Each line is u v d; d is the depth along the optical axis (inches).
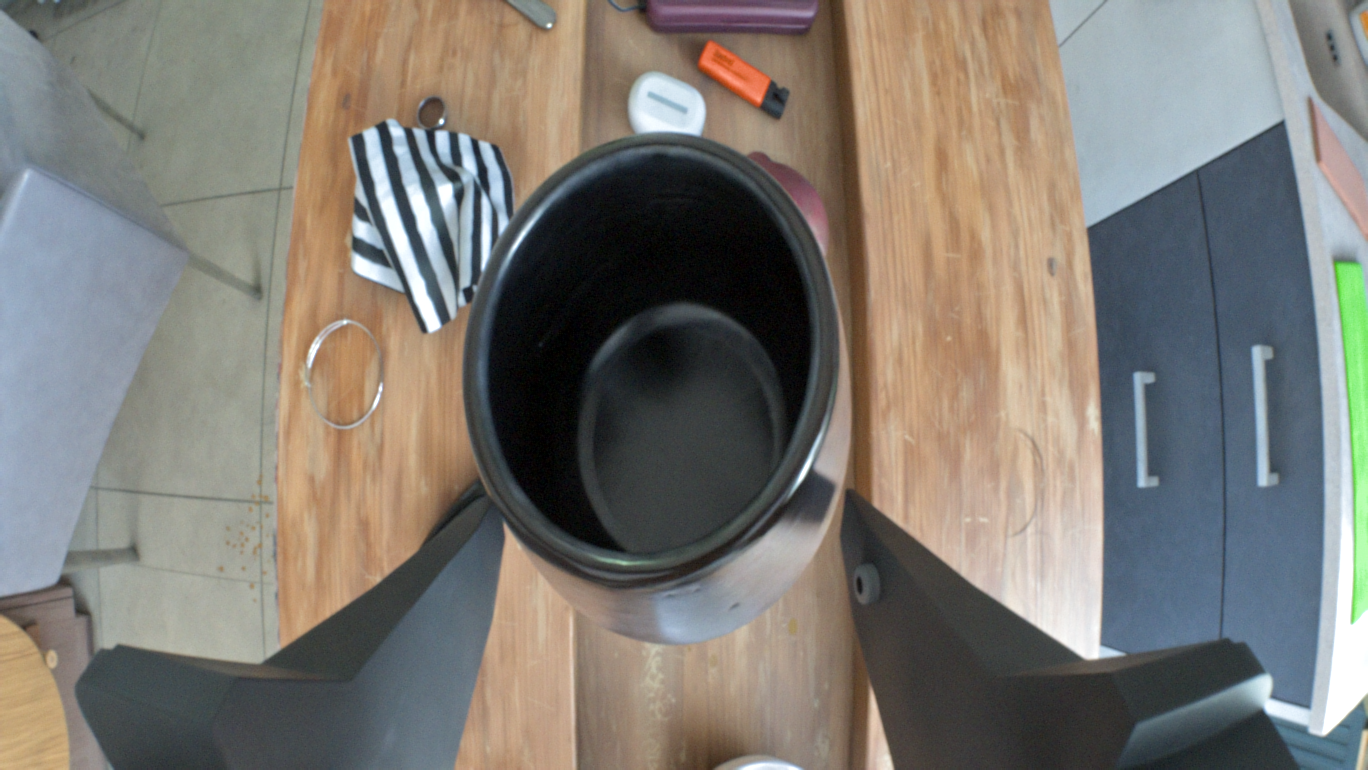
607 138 18.33
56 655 34.31
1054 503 17.39
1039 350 17.70
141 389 45.39
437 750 3.65
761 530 3.59
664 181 4.81
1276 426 21.58
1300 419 19.90
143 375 45.50
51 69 28.45
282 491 15.37
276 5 49.17
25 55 24.34
